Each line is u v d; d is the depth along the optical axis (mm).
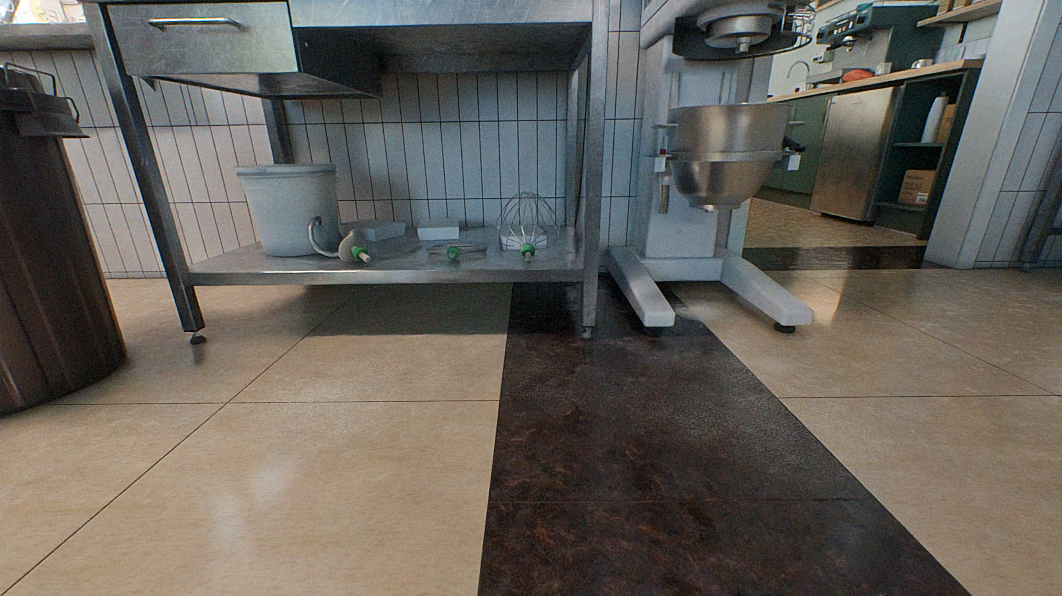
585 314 1236
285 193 1289
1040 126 1717
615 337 1282
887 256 2134
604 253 1903
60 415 941
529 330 1339
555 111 1707
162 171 1793
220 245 1900
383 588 561
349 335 1323
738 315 1432
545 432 862
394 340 1284
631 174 1788
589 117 1059
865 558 592
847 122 2960
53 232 970
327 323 1416
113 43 1018
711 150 1160
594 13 983
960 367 1084
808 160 3439
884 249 2272
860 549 605
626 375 1070
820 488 712
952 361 1114
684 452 800
